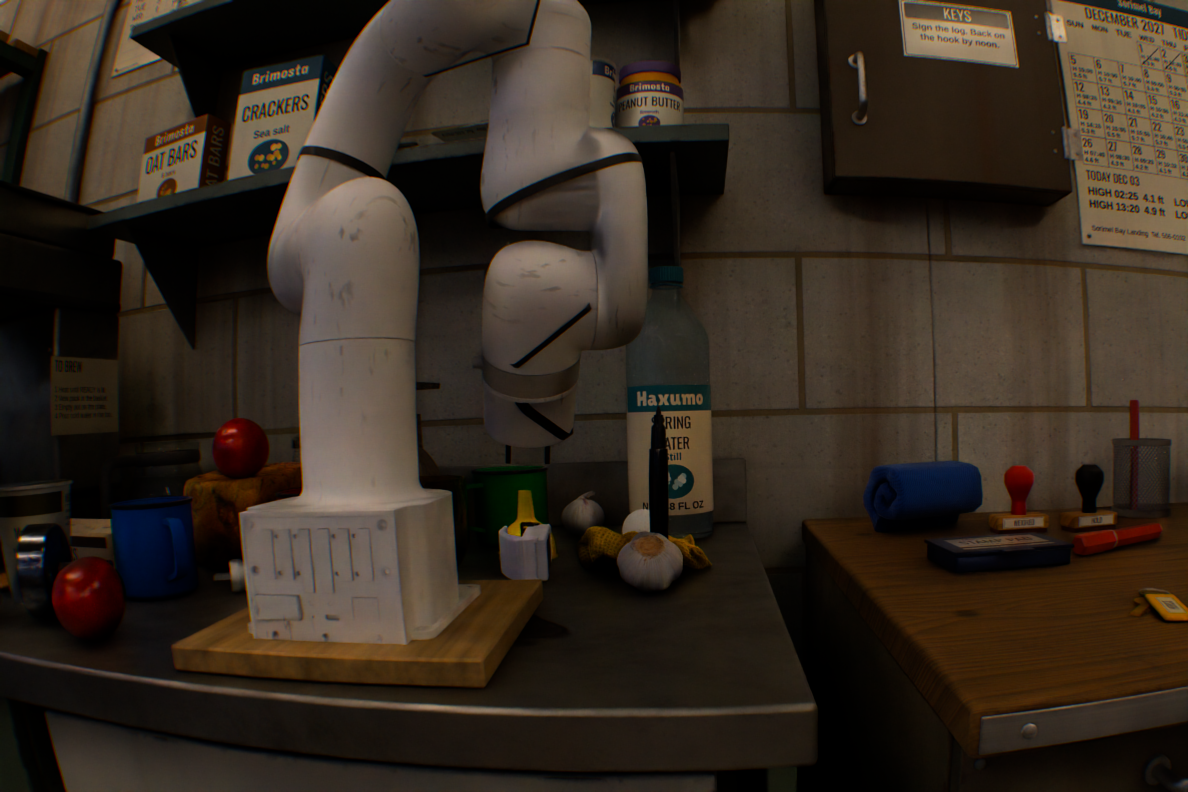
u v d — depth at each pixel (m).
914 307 1.019
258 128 0.812
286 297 0.488
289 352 0.974
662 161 0.838
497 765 0.363
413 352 0.472
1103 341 1.037
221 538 0.634
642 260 0.568
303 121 0.820
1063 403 1.039
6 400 0.693
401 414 0.457
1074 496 1.050
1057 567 0.657
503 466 0.902
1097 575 0.615
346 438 0.431
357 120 0.528
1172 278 1.036
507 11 0.493
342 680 0.378
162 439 0.968
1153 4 0.999
